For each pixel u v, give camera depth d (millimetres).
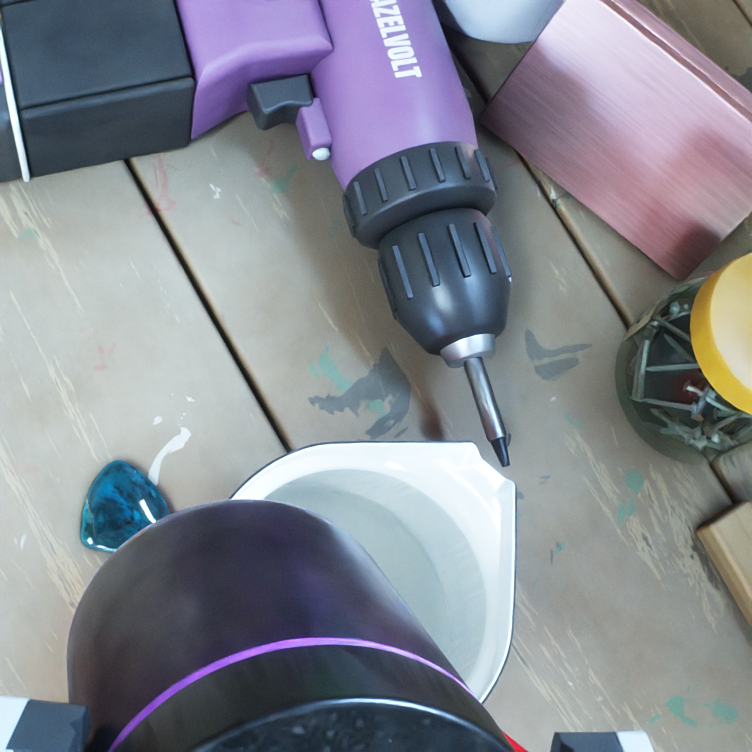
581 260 474
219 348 431
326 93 426
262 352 434
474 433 443
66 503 403
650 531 448
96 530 398
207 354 429
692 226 461
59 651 389
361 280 450
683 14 522
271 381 432
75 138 413
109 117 406
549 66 448
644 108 441
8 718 172
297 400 432
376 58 416
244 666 169
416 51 419
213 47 409
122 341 424
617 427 457
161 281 433
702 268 485
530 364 456
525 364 455
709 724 431
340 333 443
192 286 436
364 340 444
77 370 417
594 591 436
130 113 408
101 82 396
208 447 420
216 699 162
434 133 413
